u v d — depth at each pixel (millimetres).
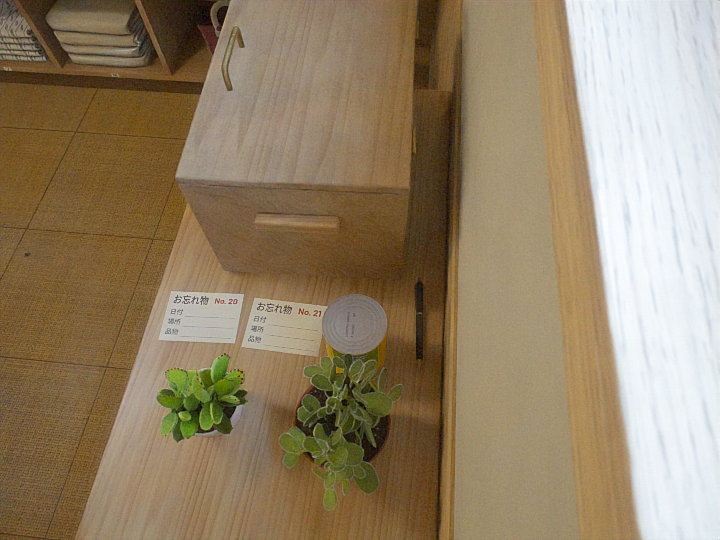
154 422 644
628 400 139
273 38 676
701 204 170
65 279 1666
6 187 1857
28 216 1792
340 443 504
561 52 222
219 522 587
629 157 180
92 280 1662
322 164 569
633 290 155
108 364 1521
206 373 583
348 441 549
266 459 620
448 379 547
